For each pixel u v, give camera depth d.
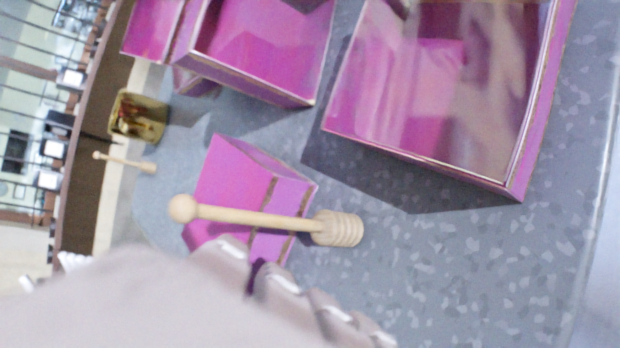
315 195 0.223
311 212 0.222
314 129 0.237
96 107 1.540
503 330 0.116
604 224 0.102
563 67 0.116
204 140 0.384
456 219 0.147
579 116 0.109
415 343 0.146
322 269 0.204
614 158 0.103
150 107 0.503
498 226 0.130
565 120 0.113
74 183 1.491
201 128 0.399
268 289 0.079
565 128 0.113
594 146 0.103
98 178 1.582
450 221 0.149
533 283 0.112
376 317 0.167
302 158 0.241
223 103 0.365
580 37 0.111
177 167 0.439
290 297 0.079
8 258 1.259
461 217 0.145
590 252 0.098
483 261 0.132
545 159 0.119
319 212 0.180
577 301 0.098
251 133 0.303
